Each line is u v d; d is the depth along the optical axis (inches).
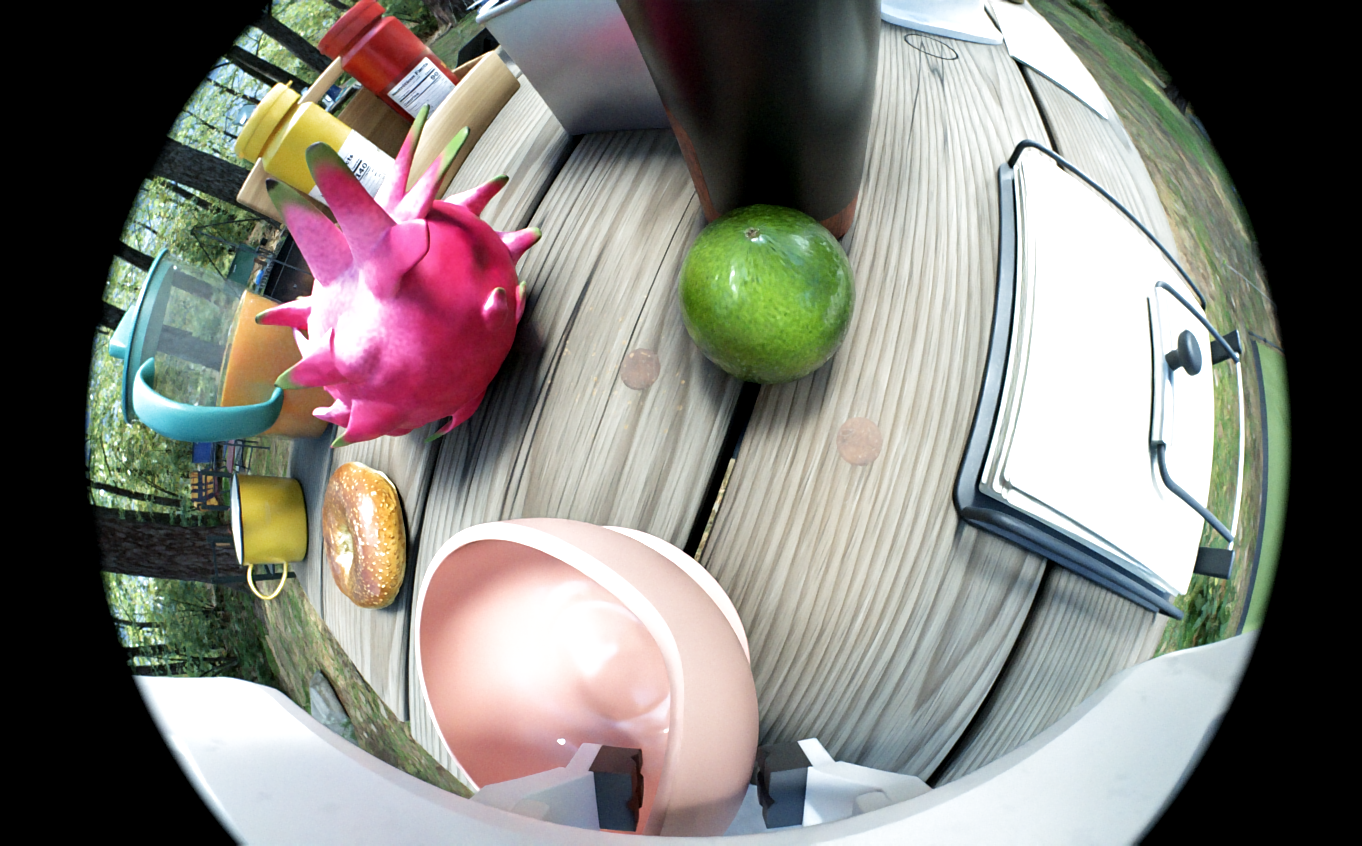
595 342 5.94
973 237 4.53
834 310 3.32
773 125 2.73
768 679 4.74
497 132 7.82
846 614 4.59
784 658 4.72
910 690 4.16
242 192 2.83
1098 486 2.90
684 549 5.39
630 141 6.38
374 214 2.51
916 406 4.64
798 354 3.54
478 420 6.43
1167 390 2.17
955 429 4.46
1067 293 3.19
